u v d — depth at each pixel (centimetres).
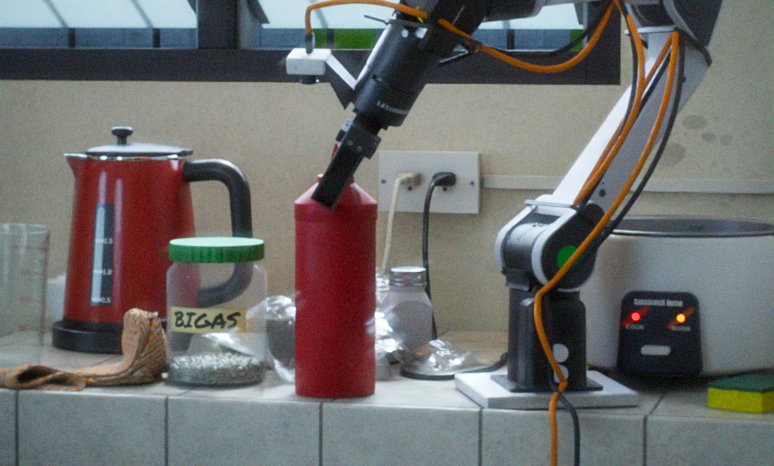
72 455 207.8
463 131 257.7
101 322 237.8
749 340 213.5
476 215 257.8
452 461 199.8
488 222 257.6
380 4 199.4
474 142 257.4
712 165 251.6
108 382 213.7
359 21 270.6
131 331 216.9
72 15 277.4
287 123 262.2
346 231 206.7
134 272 237.7
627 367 212.2
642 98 205.0
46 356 234.8
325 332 207.1
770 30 249.4
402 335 229.7
